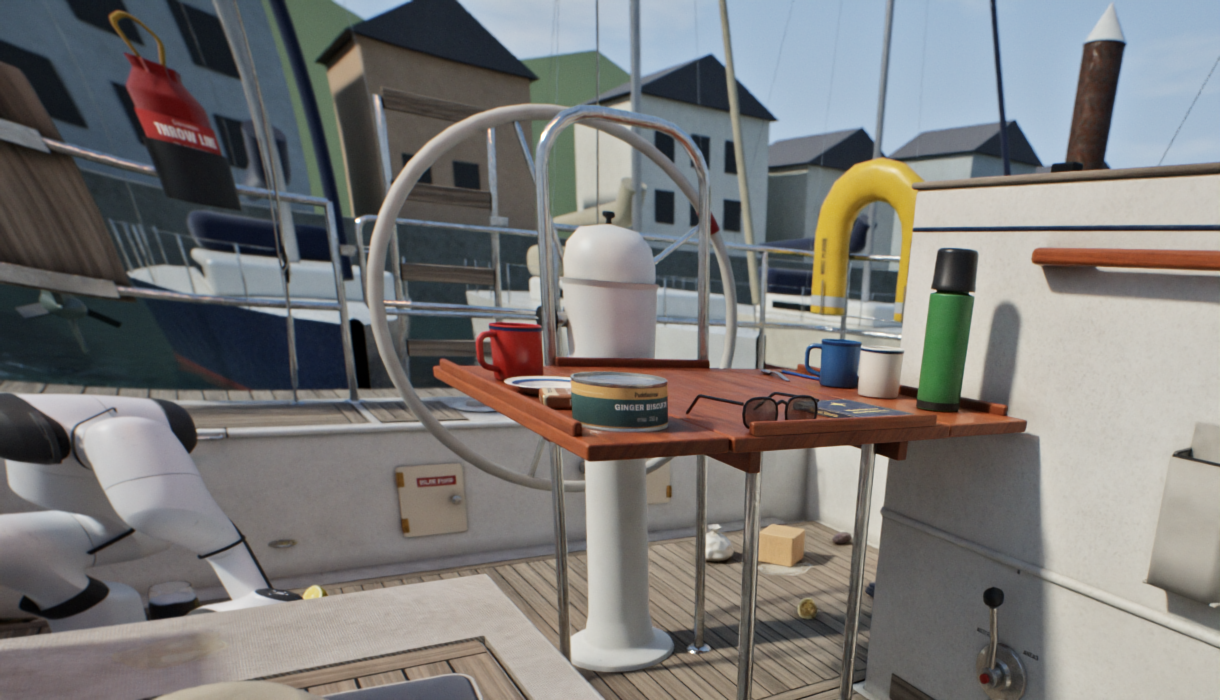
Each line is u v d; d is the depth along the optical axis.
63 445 1.282
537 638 1.083
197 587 2.197
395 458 2.382
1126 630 1.319
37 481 1.406
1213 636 1.197
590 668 1.906
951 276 1.315
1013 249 1.381
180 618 1.066
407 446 2.391
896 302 3.142
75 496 1.434
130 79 2.087
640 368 1.664
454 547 2.567
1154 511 1.247
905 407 1.417
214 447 2.119
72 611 1.528
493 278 2.825
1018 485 1.449
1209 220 1.113
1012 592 1.499
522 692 0.970
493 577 2.418
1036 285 1.355
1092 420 1.308
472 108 2.593
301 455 2.238
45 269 2.197
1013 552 1.482
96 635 1.010
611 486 1.809
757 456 1.107
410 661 0.999
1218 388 1.140
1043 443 1.392
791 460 3.243
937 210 1.504
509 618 1.138
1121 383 1.258
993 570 1.528
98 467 1.263
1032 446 1.411
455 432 2.457
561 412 1.102
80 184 2.187
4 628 1.926
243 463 2.166
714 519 3.113
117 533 1.526
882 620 1.824
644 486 1.868
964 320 1.341
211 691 0.624
